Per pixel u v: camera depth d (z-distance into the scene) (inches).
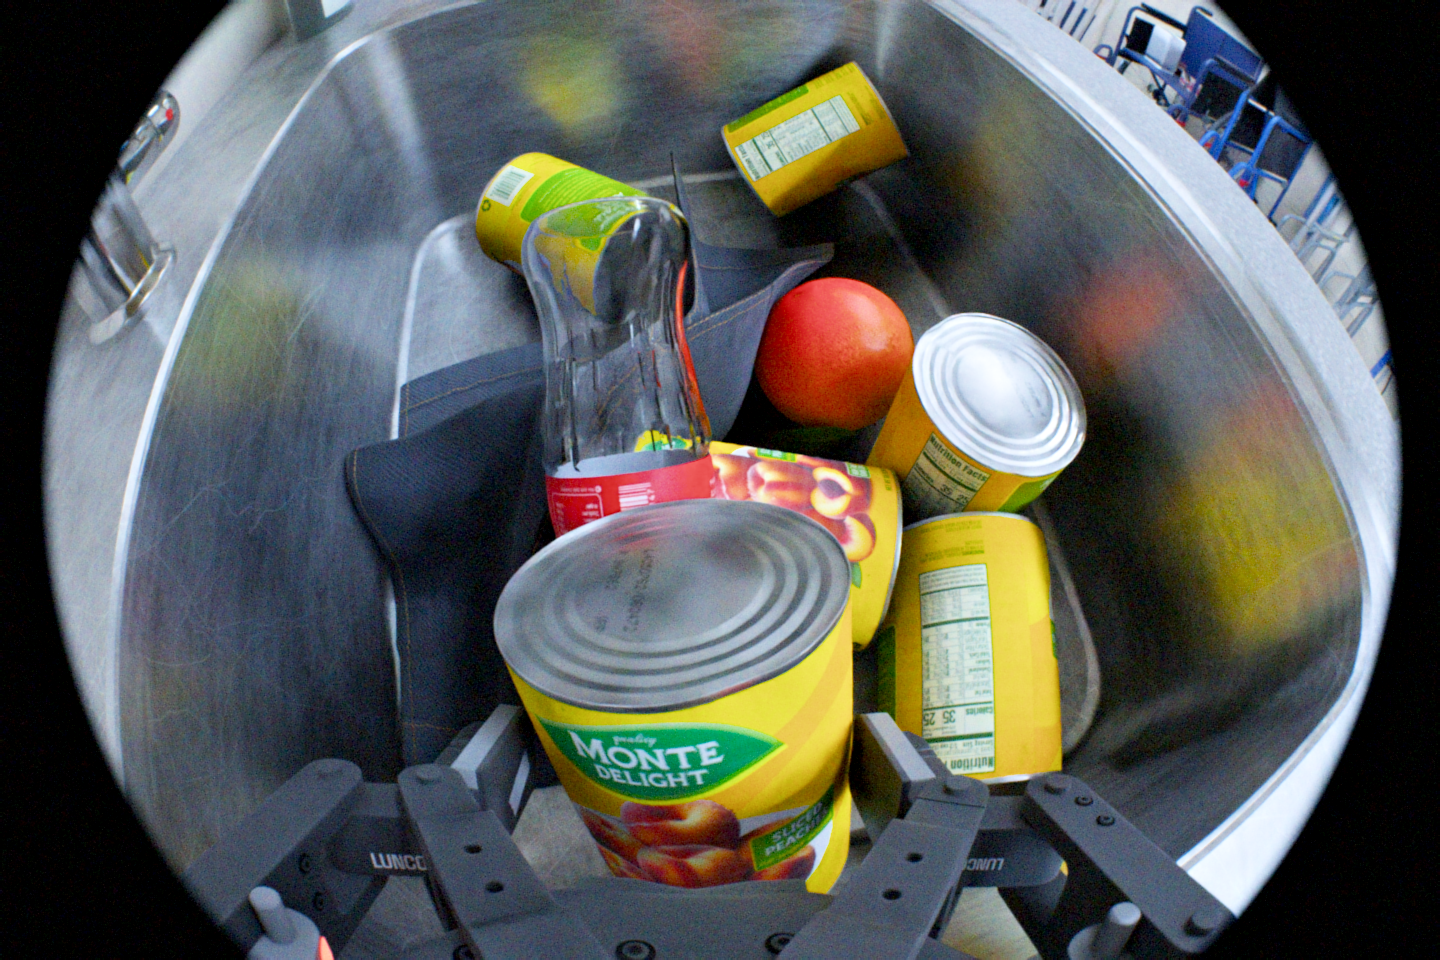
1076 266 9.87
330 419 9.59
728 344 10.08
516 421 10.02
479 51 11.91
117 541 3.85
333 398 9.81
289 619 7.08
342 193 10.52
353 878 2.96
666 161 16.38
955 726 7.42
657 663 4.21
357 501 9.78
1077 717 9.96
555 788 9.24
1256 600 6.49
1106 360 9.64
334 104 9.72
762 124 13.61
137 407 4.63
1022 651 7.71
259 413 7.22
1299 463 5.60
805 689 4.21
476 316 14.13
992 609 8.02
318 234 9.45
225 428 6.27
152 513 4.49
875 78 14.39
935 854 2.61
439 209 15.31
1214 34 53.49
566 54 12.75
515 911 2.08
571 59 12.91
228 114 8.68
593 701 3.92
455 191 15.21
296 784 2.91
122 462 4.28
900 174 15.32
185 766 3.88
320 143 9.27
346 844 3.01
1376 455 5.29
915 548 9.06
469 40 11.54
